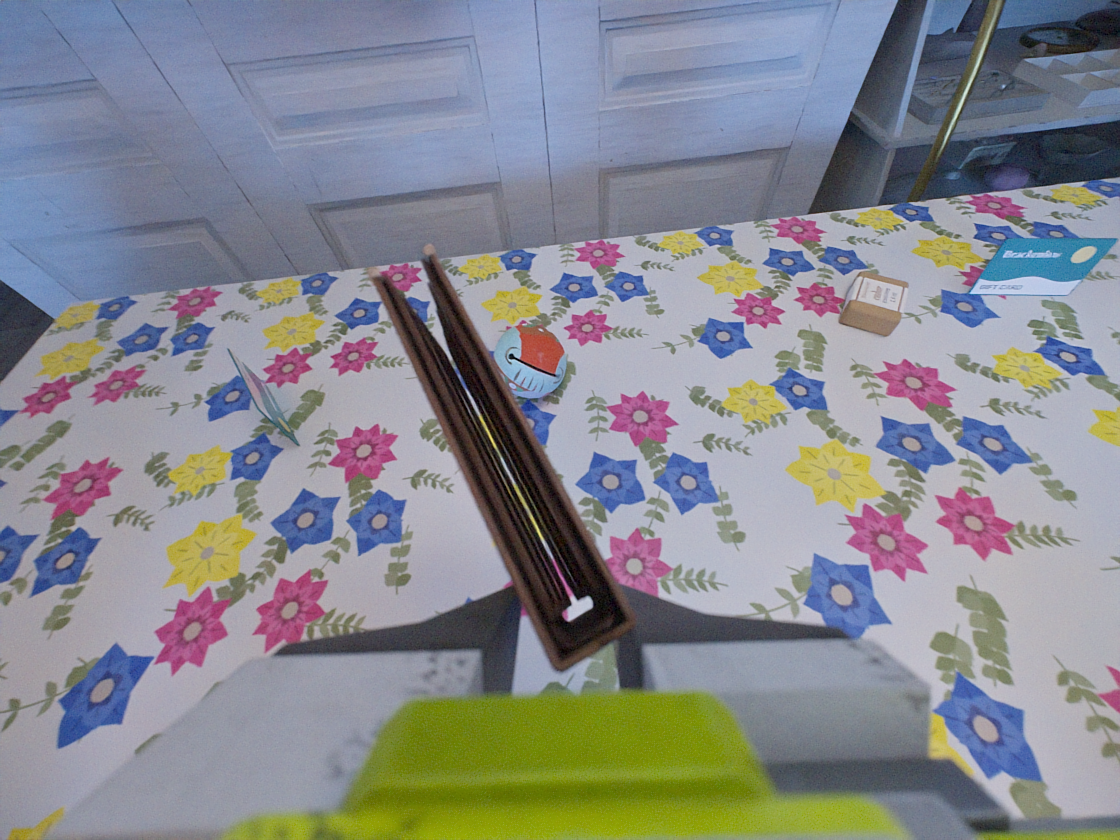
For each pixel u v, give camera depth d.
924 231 0.464
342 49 0.569
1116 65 0.795
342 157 0.673
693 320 0.407
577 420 0.349
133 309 0.473
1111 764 0.210
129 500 0.332
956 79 0.766
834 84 0.667
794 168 0.768
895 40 0.677
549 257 0.480
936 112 0.703
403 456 0.340
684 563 0.278
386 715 0.055
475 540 0.296
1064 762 0.212
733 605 0.262
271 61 0.574
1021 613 0.250
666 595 0.268
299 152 0.661
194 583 0.291
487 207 0.767
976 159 1.058
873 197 0.760
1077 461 0.302
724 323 0.402
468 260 0.486
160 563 0.301
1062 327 0.373
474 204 0.759
